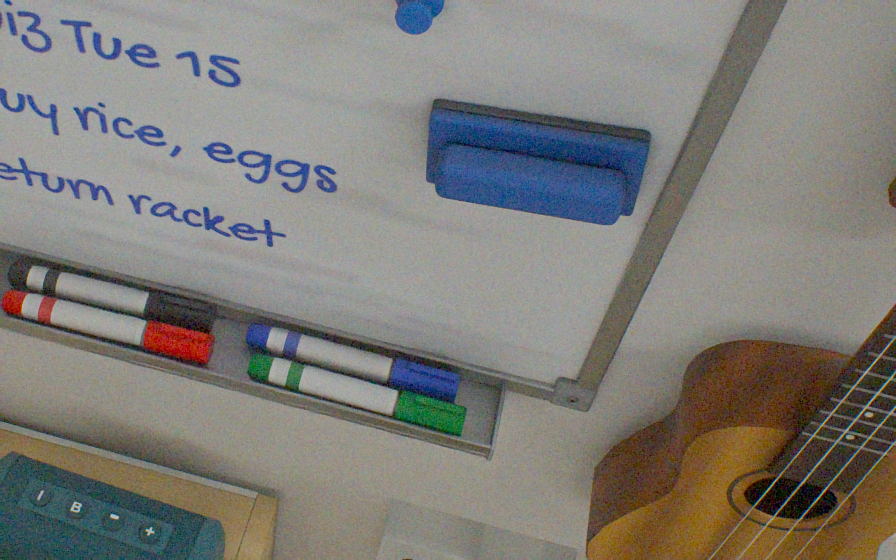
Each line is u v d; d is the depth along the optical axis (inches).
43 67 24.09
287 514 37.22
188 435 34.99
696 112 20.67
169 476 35.93
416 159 23.33
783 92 20.30
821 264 23.13
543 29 20.17
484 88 21.50
